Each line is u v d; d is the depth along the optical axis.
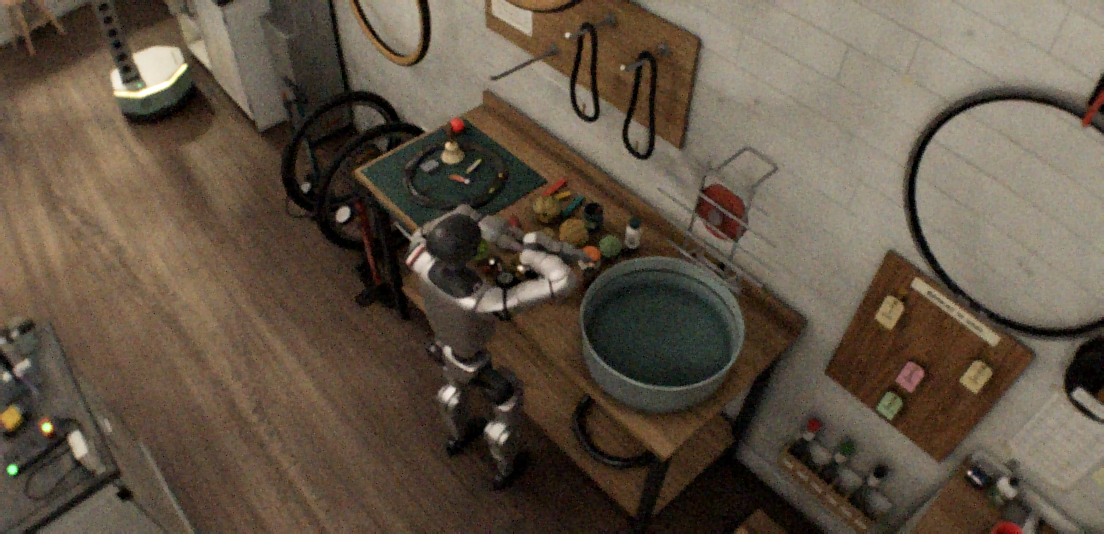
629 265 2.179
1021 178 1.404
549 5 1.721
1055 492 1.702
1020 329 1.470
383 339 3.210
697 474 2.592
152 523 2.082
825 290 2.044
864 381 2.074
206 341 3.166
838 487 2.432
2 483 1.758
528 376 2.854
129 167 3.931
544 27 2.363
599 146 2.516
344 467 2.802
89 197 3.766
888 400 2.001
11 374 1.935
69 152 4.024
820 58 1.658
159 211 3.699
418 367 3.121
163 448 2.804
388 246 2.918
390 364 3.126
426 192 2.554
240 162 3.959
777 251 2.117
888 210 1.731
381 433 2.908
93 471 1.814
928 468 2.059
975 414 1.792
